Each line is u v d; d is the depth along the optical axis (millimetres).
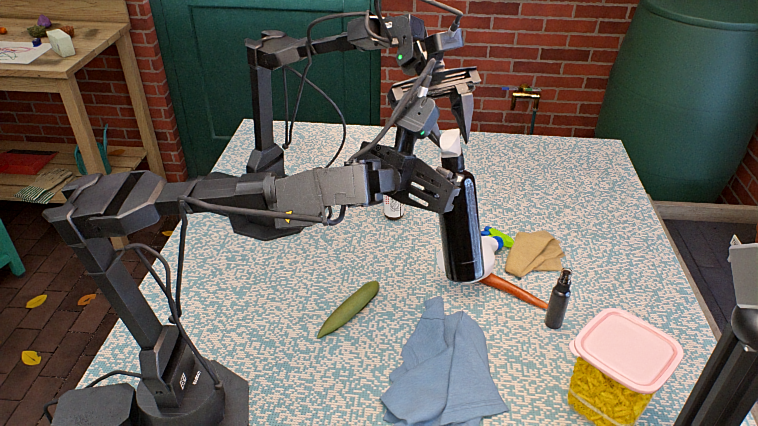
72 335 2215
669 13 1867
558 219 1410
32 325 2253
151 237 2697
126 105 2812
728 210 1986
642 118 2040
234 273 1241
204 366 891
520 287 1217
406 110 712
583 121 2679
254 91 1197
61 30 2330
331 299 1182
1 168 2615
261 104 1215
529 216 1419
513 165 1609
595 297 1195
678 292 1210
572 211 1438
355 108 2794
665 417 969
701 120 1943
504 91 2620
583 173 1580
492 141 1717
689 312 1164
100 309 2326
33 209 2863
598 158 1645
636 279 1241
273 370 1037
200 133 2944
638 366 870
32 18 2552
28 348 2163
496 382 1022
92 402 916
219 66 2730
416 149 1674
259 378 1023
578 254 1305
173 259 1275
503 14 2416
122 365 1042
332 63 2678
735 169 2145
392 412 943
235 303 1169
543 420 961
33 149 2860
